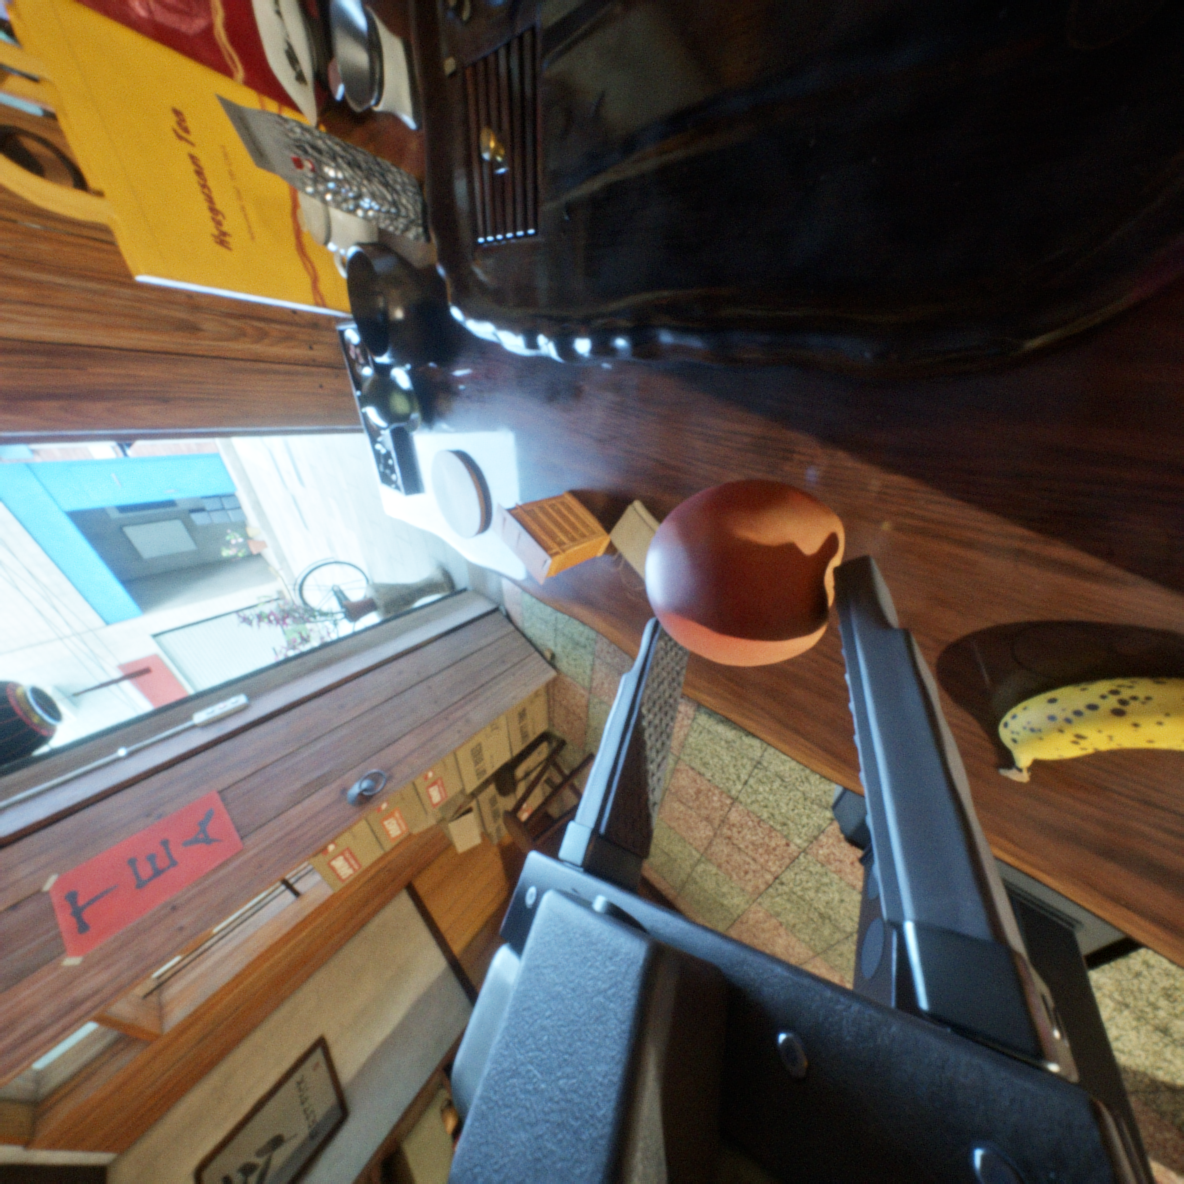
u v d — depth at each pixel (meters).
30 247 0.726
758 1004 0.054
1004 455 0.205
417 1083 1.829
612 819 0.110
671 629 0.139
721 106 0.196
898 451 0.234
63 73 0.346
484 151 0.281
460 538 0.680
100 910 0.994
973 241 0.159
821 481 0.268
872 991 0.643
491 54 0.264
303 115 0.468
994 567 0.225
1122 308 0.140
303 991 2.080
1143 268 0.131
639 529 0.366
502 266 0.329
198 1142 1.655
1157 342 0.163
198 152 0.418
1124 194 0.133
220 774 1.272
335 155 0.345
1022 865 0.277
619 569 0.438
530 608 2.048
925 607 0.256
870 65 0.160
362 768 1.430
